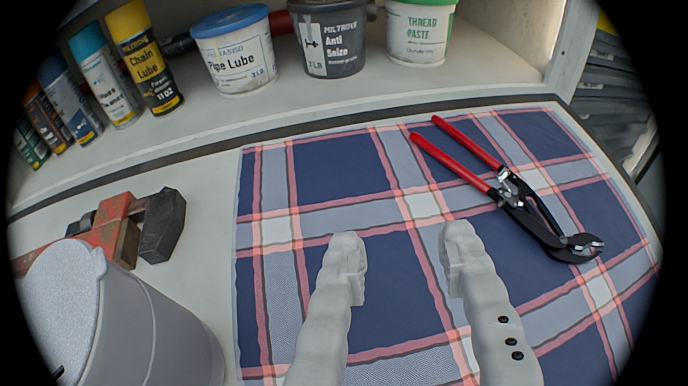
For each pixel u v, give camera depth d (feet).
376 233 0.816
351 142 1.065
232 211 0.917
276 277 0.759
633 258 0.633
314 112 1.212
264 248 0.818
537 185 0.864
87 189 1.097
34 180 1.248
